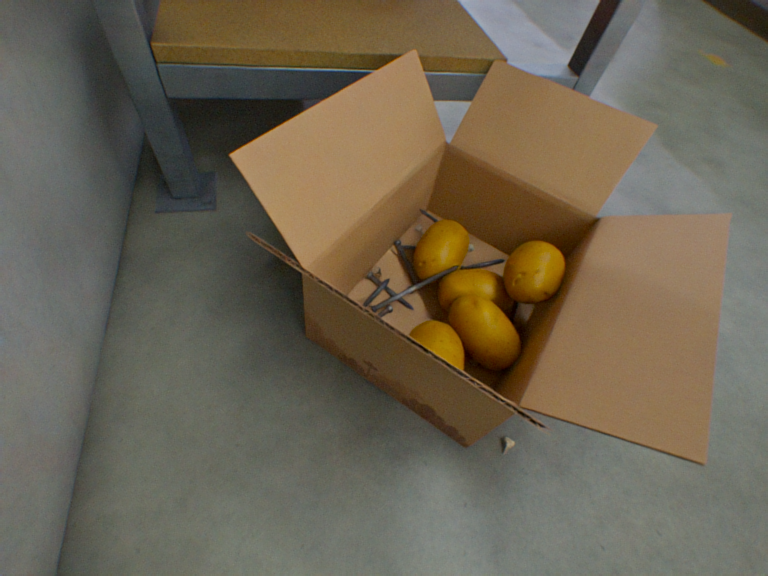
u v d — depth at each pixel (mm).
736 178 829
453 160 535
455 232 509
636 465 433
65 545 328
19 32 345
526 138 490
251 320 476
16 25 341
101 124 492
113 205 500
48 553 308
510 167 499
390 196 451
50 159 372
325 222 376
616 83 1039
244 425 403
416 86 468
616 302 354
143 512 348
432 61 482
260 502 365
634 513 403
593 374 305
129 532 339
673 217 417
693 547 391
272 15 482
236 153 309
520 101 488
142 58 412
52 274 354
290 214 347
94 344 413
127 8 375
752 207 771
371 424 421
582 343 332
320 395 433
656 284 353
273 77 457
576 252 478
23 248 319
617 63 1123
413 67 462
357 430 416
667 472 433
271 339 465
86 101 459
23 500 288
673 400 268
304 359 455
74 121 426
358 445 407
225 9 474
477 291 461
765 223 745
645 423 262
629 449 443
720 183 809
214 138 675
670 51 1241
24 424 298
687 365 283
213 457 382
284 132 341
